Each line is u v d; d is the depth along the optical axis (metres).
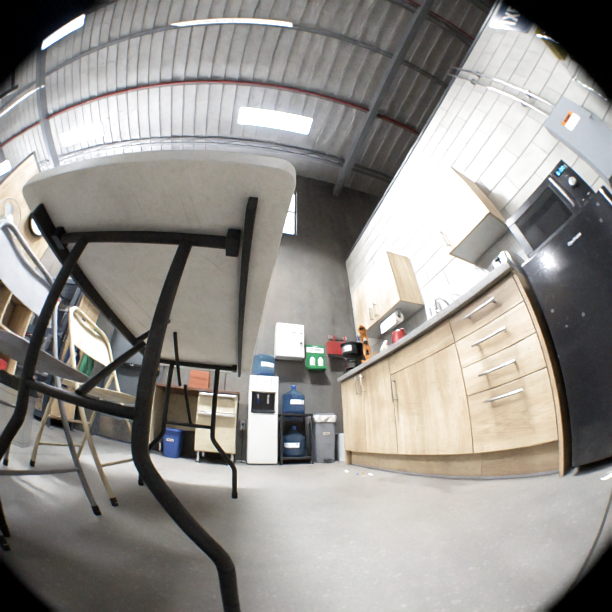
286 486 1.185
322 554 0.391
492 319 0.810
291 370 2.934
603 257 0.257
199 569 0.271
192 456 2.141
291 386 2.637
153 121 3.326
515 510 0.311
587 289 0.341
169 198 0.320
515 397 0.637
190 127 3.733
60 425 1.611
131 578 0.156
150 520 0.453
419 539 0.382
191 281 0.535
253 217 0.337
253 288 0.573
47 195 0.225
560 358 0.446
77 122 2.393
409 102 3.168
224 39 1.876
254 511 0.725
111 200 0.294
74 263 0.307
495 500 0.439
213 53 2.137
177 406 2.318
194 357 1.075
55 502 0.266
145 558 0.246
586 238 0.316
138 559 0.231
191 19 1.164
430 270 1.967
